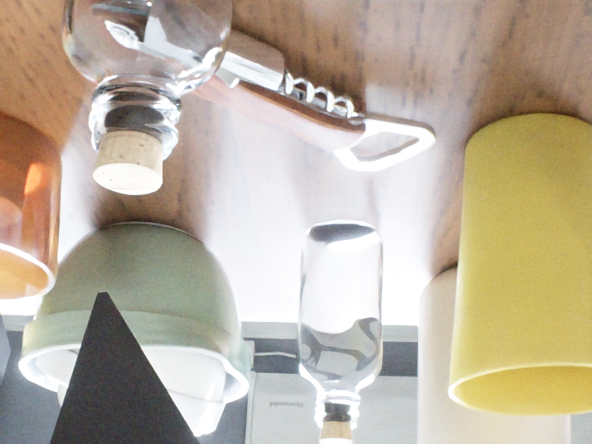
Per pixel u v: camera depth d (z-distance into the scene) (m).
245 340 2.782
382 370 2.691
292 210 0.470
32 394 2.822
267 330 2.770
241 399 2.724
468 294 0.361
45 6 0.335
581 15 0.309
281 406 2.600
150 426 0.115
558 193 0.351
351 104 0.362
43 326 0.465
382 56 0.346
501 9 0.312
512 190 0.359
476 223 0.368
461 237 0.381
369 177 0.432
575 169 0.356
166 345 0.442
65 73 0.374
